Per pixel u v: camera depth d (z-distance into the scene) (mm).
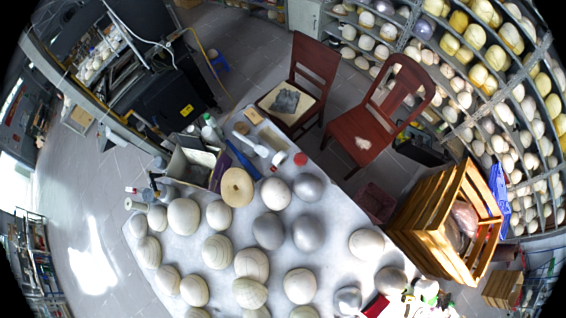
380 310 593
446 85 1195
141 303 1197
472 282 538
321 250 790
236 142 990
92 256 1336
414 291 664
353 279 730
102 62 1605
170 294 663
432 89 759
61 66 170
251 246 810
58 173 1846
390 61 902
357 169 1257
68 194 1664
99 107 399
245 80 2040
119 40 1667
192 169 890
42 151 2293
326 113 1833
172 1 3817
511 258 492
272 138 987
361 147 1214
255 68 2103
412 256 1147
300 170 923
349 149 1214
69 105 1398
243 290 606
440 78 1223
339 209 850
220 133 947
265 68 2092
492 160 1194
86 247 1372
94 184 1702
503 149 919
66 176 1795
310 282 673
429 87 770
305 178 825
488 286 899
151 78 1022
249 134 919
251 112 1012
